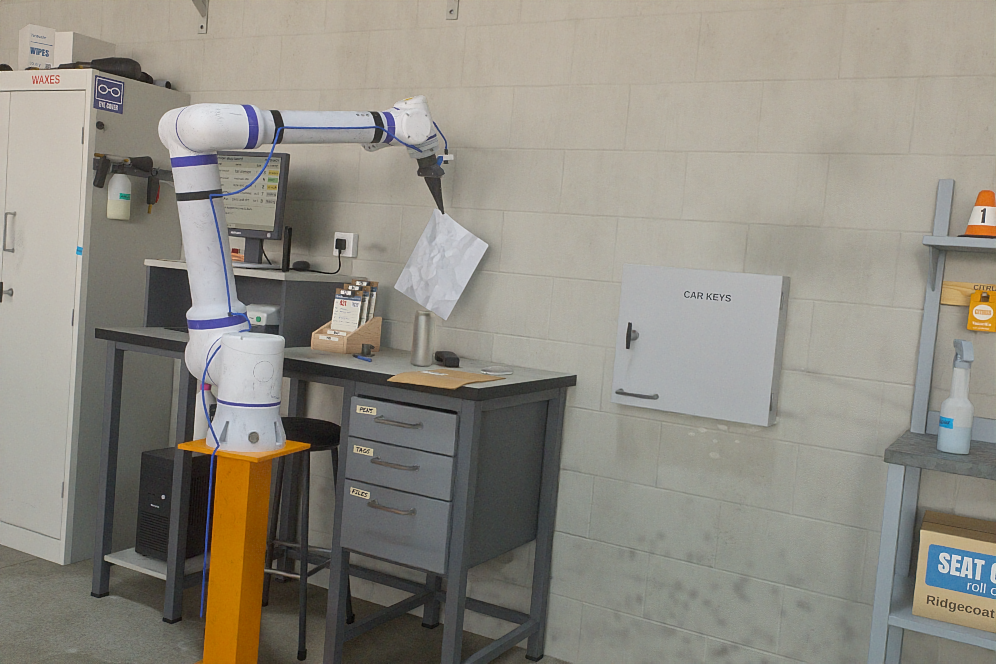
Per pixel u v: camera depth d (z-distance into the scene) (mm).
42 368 3644
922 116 2563
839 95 2664
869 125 2627
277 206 3250
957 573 2205
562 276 3084
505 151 3181
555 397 3003
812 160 2701
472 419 2566
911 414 2586
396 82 3392
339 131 2590
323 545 3582
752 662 2805
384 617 3023
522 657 3101
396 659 3005
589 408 3045
